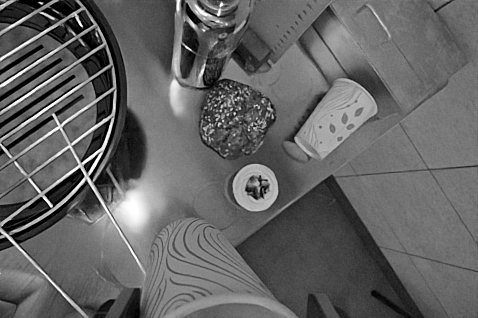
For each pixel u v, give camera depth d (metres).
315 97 0.553
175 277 0.152
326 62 0.563
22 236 0.260
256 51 0.504
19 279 0.447
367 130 0.565
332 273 1.317
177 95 0.510
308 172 0.538
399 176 0.912
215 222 0.503
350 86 0.490
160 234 0.222
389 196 1.006
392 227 1.092
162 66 0.510
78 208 0.469
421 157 0.802
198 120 0.513
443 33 0.531
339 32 0.522
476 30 0.537
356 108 0.485
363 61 0.510
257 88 0.535
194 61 0.412
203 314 0.217
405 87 0.509
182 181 0.500
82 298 0.459
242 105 0.483
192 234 0.198
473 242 0.813
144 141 0.495
